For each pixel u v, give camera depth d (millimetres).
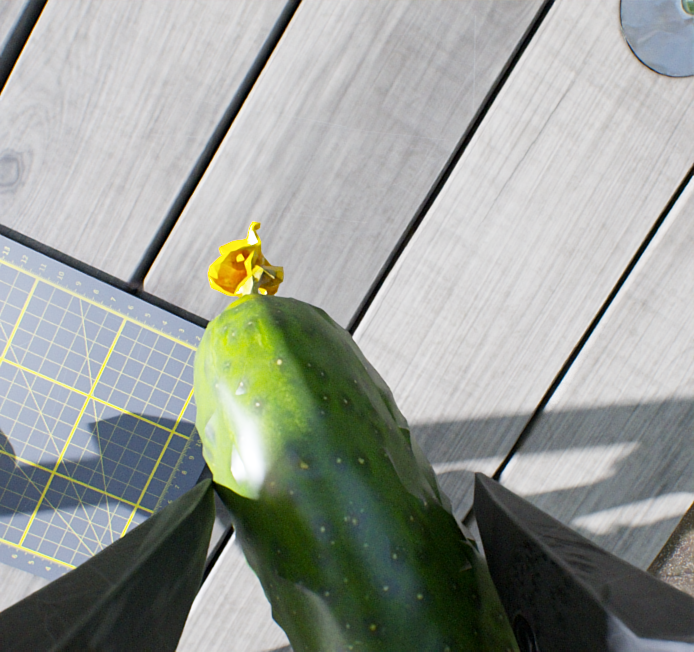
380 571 96
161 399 286
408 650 92
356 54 273
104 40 261
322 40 270
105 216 273
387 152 282
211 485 117
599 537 327
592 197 296
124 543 89
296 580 98
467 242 293
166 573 92
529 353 306
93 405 283
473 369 304
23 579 297
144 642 85
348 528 98
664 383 316
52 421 282
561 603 82
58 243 273
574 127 289
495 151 287
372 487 102
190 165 273
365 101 277
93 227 273
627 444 320
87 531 293
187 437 290
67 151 267
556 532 91
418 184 286
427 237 290
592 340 310
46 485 287
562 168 292
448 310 298
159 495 294
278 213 281
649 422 319
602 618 71
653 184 298
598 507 324
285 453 102
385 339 297
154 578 88
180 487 294
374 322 295
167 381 285
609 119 290
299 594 98
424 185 286
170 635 94
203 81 268
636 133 293
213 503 119
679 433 322
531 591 91
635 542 330
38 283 271
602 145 292
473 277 296
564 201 295
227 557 307
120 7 259
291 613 101
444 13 274
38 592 76
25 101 262
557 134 289
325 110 275
